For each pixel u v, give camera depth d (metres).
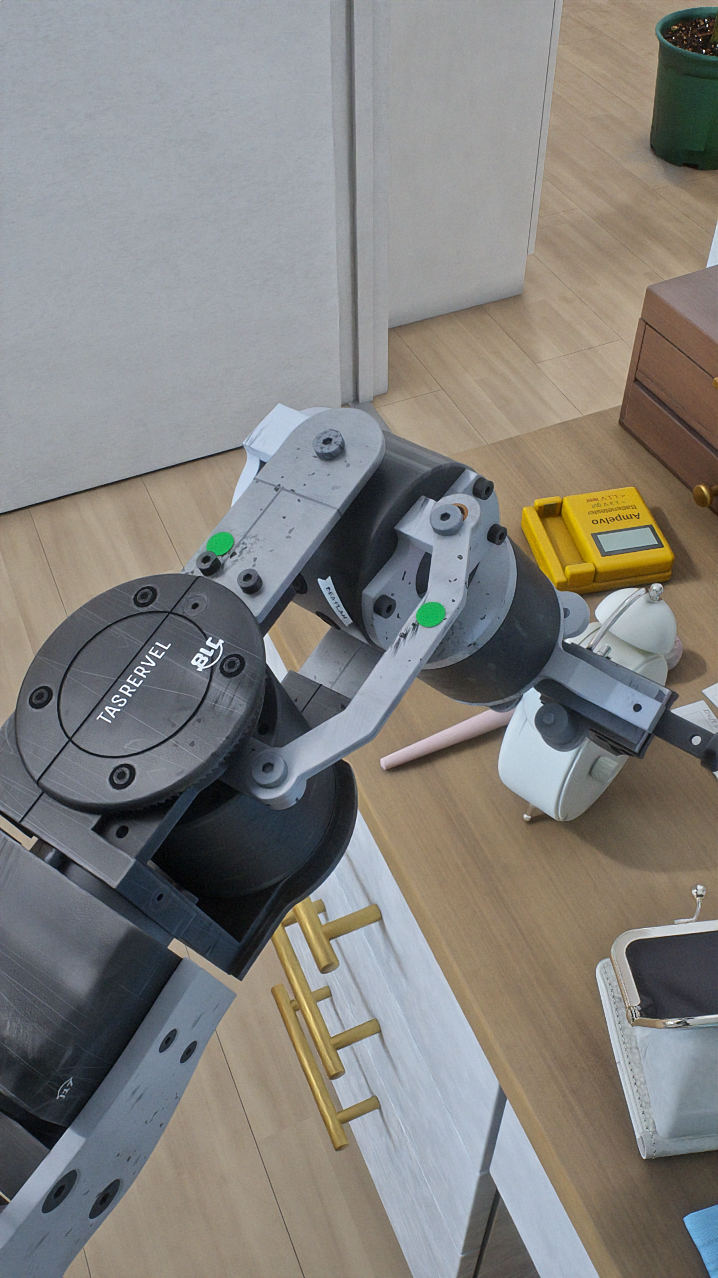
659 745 0.579
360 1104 0.845
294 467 0.290
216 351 1.779
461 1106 0.583
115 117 1.465
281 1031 1.256
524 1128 0.472
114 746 0.252
